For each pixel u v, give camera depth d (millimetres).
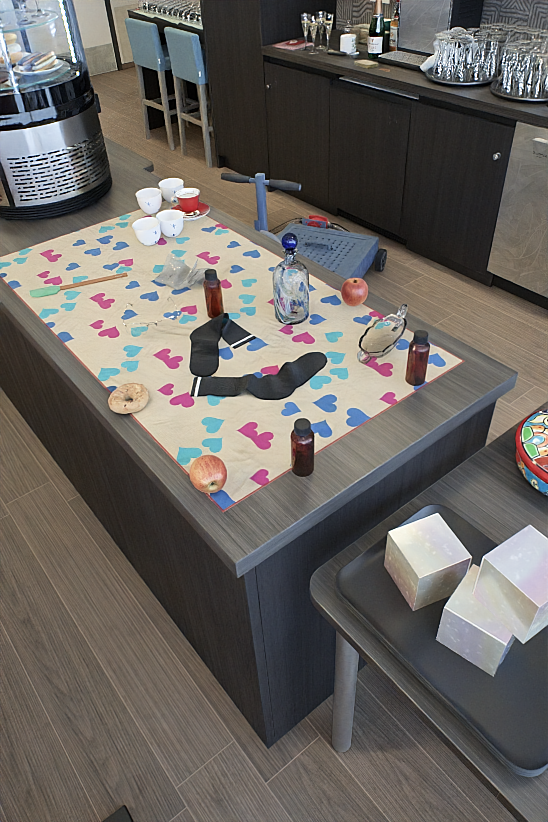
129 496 1617
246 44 3866
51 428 2173
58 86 1901
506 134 2764
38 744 1693
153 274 1798
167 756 1655
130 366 1477
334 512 1209
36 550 2174
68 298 1722
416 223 3413
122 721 1728
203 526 1115
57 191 2056
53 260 1891
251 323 1587
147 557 1806
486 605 976
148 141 5266
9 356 2202
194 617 1649
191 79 4419
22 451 2546
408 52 3346
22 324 1637
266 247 1889
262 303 1654
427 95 2982
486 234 3083
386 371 1416
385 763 1617
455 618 980
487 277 3283
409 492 1383
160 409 1356
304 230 3504
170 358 1493
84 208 2167
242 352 1496
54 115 1926
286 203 4208
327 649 1557
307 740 1668
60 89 1910
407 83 3041
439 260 3494
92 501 2174
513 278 3070
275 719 1578
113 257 1887
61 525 2251
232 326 1574
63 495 2358
